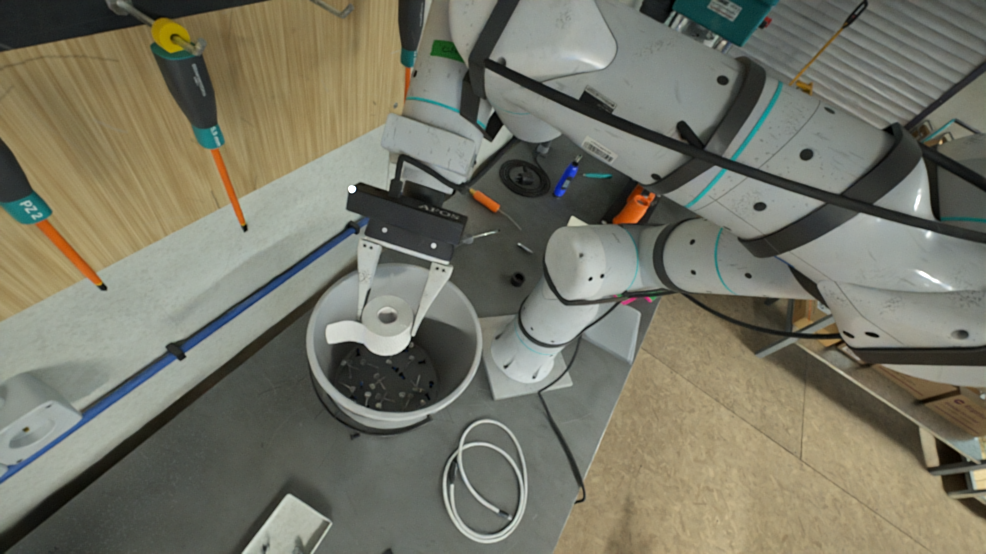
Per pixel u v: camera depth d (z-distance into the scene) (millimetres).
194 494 644
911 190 244
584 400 935
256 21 428
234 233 614
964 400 2090
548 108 307
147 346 605
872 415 2408
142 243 474
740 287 465
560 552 1530
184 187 476
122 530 598
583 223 1296
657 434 1933
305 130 583
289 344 820
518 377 891
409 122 402
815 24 4287
